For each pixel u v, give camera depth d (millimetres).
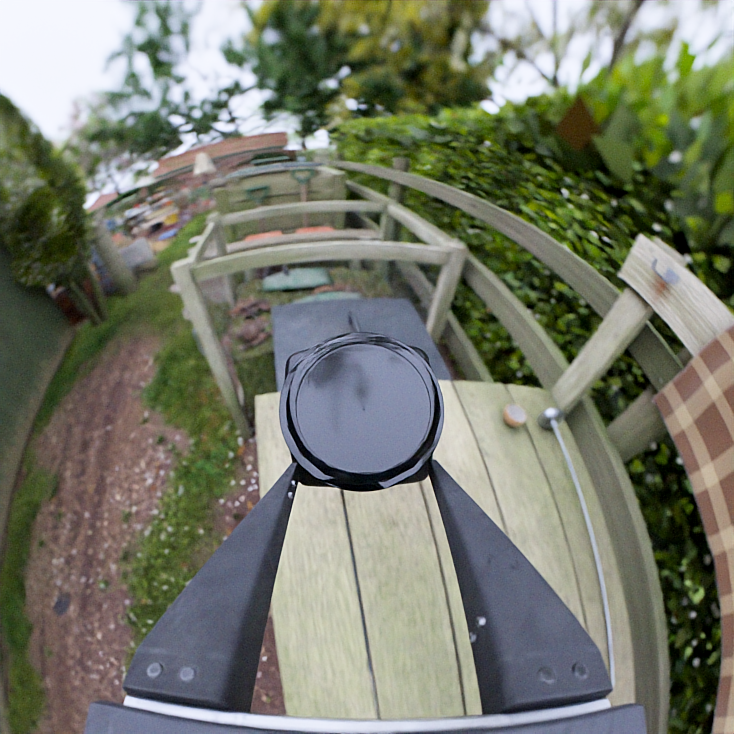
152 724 56
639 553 419
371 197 877
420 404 108
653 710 373
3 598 1289
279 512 121
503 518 451
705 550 387
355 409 111
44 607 1285
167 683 70
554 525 447
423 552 437
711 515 194
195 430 1438
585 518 451
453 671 407
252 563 99
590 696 61
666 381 234
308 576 431
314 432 116
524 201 327
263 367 1054
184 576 1314
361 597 428
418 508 450
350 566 434
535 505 453
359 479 124
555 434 483
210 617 84
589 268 235
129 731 55
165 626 83
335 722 68
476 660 86
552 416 439
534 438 479
